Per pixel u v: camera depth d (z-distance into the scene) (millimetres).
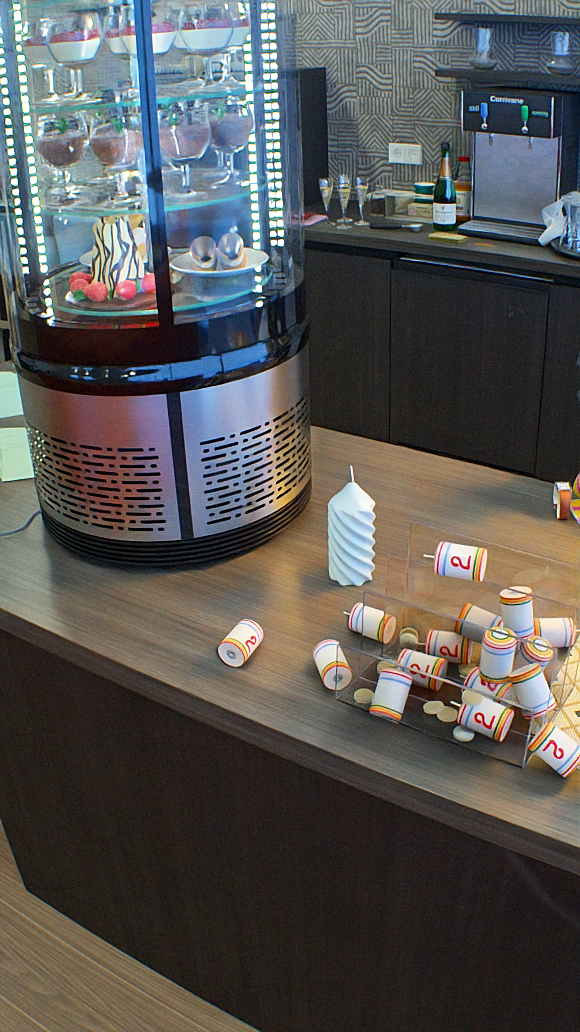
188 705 1199
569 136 3084
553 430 3201
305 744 1102
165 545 1411
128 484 1353
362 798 1122
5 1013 1647
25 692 1481
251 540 1453
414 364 3398
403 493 1625
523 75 3044
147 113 1091
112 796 1477
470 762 1055
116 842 1551
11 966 1750
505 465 3373
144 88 1074
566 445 3198
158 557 1417
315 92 3636
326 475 1694
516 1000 1146
